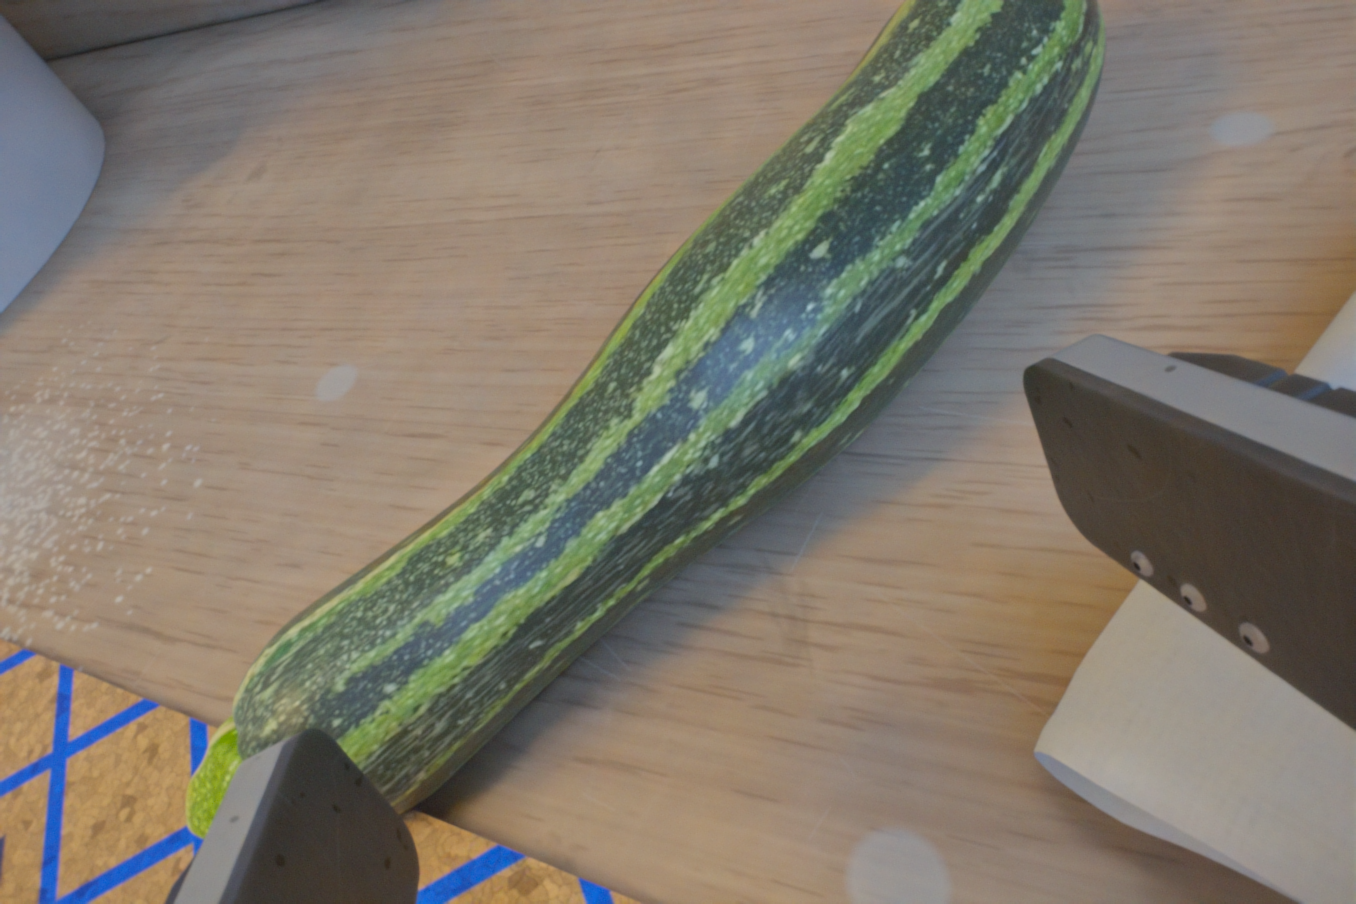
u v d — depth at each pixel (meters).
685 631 0.141
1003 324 0.156
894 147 0.128
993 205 0.132
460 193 0.244
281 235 0.264
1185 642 0.095
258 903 0.065
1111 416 0.070
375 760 0.117
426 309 0.217
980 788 0.114
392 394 0.202
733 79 0.232
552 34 0.283
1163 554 0.073
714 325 0.121
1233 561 0.063
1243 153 0.160
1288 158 0.156
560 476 0.123
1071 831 0.108
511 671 0.123
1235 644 0.069
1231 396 0.062
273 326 0.236
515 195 0.234
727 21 0.250
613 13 0.277
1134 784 0.090
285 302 0.241
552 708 0.141
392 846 0.086
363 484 0.188
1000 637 0.124
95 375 0.253
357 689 0.117
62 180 0.321
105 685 0.174
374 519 0.180
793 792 0.121
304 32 0.359
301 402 0.212
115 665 0.180
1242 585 0.064
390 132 0.280
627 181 0.221
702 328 0.121
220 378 0.230
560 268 0.209
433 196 0.248
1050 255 0.162
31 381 0.263
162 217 0.300
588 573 0.122
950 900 0.108
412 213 0.246
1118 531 0.079
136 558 0.198
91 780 0.161
